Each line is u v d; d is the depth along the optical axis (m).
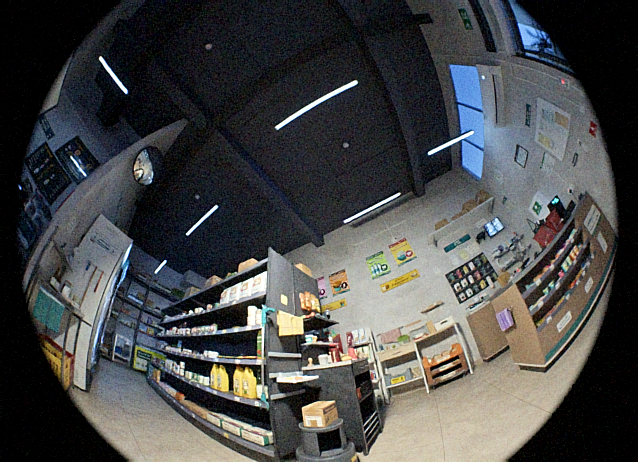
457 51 1.162
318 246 4.631
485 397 0.494
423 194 3.773
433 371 1.540
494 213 2.450
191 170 2.916
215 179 3.184
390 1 1.007
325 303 3.559
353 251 3.997
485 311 1.593
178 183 3.035
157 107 1.816
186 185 3.090
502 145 1.585
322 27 1.502
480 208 2.510
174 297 4.360
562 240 0.494
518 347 0.556
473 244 2.489
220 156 2.868
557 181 0.694
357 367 1.063
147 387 1.203
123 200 1.746
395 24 1.197
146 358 2.316
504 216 2.232
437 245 2.950
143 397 0.755
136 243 3.995
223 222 4.021
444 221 2.896
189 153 2.314
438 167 3.598
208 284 2.231
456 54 1.231
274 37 1.555
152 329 3.230
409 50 1.733
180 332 1.927
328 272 4.015
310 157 3.198
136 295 3.341
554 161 0.645
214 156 2.839
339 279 3.745
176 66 1.435
